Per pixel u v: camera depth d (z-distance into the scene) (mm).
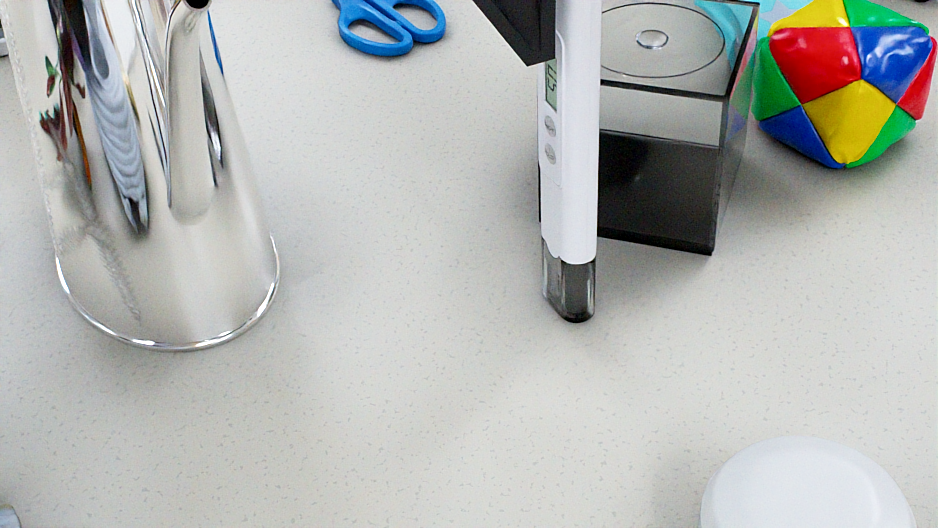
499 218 592
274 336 542
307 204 607
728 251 567
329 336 540
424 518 467
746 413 497
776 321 533
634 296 548
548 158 495
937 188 591
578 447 488
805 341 523
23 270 582
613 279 557
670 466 479
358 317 548
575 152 481
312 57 702
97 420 511
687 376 513
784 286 548
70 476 491
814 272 554
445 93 669
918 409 494
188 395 519
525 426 498
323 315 550
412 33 705
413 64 691
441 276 564
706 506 396
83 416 513
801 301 541
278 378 523
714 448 485
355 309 551
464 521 466
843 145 586
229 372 527
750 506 387
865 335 524
